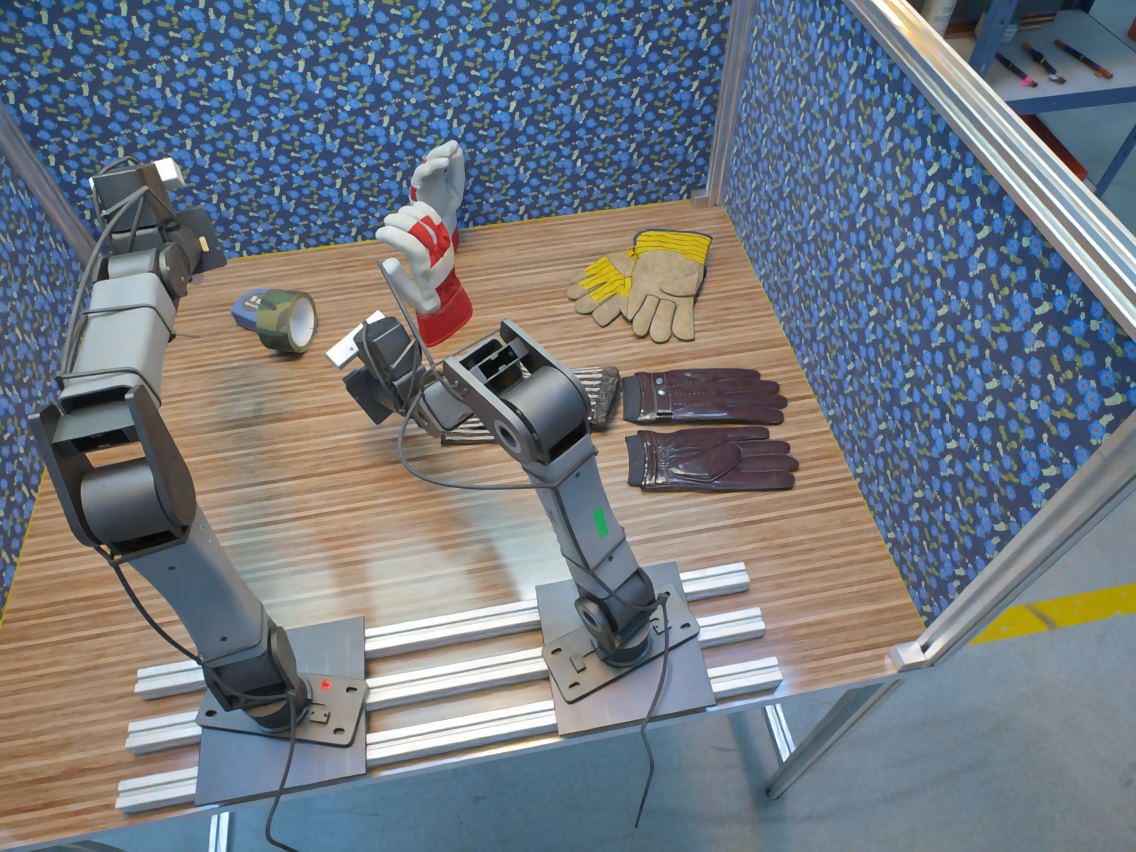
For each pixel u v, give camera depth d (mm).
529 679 935
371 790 1704
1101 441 635
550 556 1043
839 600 998
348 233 1427
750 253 1387
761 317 1313
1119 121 3257
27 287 1168
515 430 658
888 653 955
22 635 986
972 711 1787
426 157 1330
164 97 1166
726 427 1159
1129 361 594
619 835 1642
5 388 1078
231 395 1225
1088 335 631
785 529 1063
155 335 679
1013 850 1613
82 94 1140
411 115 1264
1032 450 721
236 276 1397
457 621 959
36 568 1044
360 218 1405
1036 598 1955
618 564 799
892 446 983
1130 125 3238
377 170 1333
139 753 892
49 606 1009
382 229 1111
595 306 1320
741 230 1415
